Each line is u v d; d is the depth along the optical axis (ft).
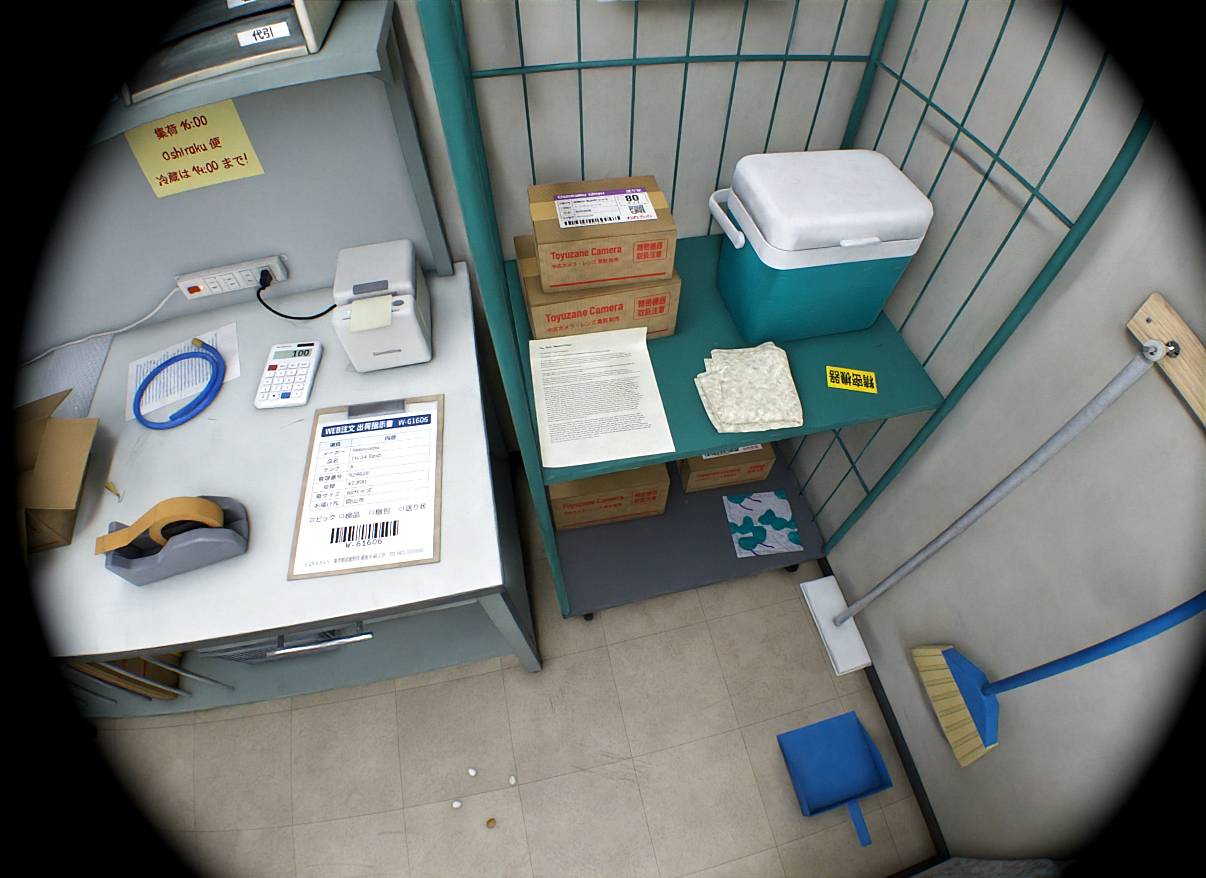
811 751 4.538
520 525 5.695
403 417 3.020
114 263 2.988
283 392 3.057
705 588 5.374
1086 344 2.339
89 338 3.302
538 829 4.156
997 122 2.534
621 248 2.745
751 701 4.786
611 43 2.878
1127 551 2.271
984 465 3.144
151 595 2.380
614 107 3.196
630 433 2.902
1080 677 2.600
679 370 3.171
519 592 4.879
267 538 2.589
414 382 3.182
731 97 3.131
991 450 3.069
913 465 3.820
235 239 3.155
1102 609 2.439
